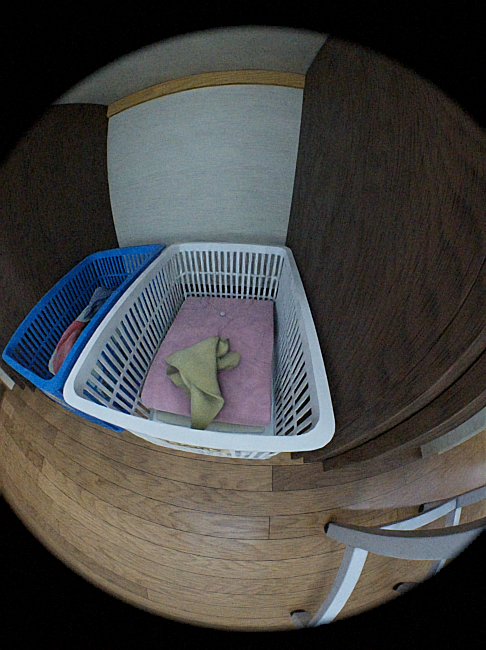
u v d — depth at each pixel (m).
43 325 0.300
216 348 0.349
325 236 0.252
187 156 0.415
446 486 0.196
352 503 0.249
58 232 0.292
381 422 0.109
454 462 0.242
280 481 0.299
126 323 0.288
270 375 0.361
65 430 0.278
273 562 0.157
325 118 0.170
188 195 0.516
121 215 0.535
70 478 0.192
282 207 0.550
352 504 0.247
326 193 0.233
